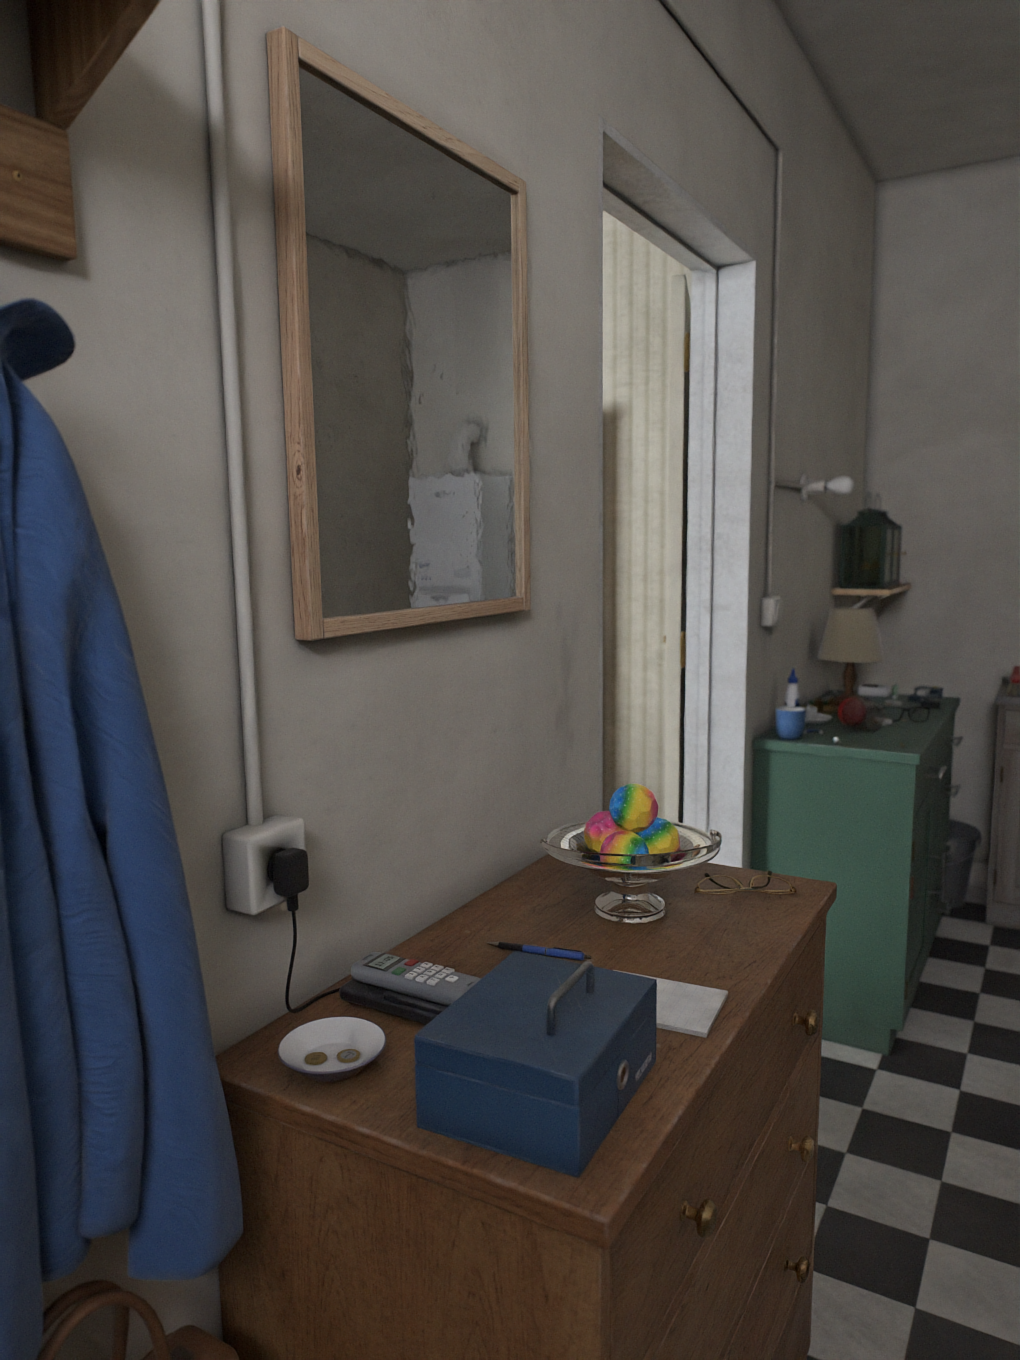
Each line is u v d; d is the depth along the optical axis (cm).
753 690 266.2
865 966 261.6
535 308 148.2
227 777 99.3
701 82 202.9
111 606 74.7
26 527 69.6
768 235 251.4
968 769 381.1
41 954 68.9
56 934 70.7
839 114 308.5
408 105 118.1
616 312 362.1
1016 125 318.7
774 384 260.7
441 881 135.5
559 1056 81.7
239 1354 102.3
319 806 112.0
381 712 121.1
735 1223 112.5
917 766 251.4
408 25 117.1
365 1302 91.4
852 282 343.0
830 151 303.1
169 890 77.5
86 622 73.3
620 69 168.8
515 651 149.6
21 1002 68.0
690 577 263.0
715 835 136.5
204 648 95.5
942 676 381.3
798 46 264.4
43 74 75.7
